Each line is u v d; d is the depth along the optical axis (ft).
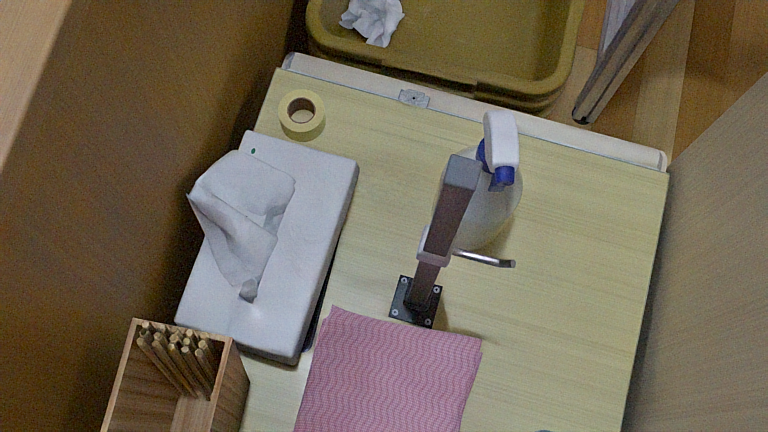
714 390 2.229
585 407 2.747
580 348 2.805
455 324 2.823
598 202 2.959
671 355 2.628
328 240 2.678
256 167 2.719
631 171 2.996
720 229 2.472
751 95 2.487
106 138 1.950
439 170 2.987
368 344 2.497
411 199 2.953
